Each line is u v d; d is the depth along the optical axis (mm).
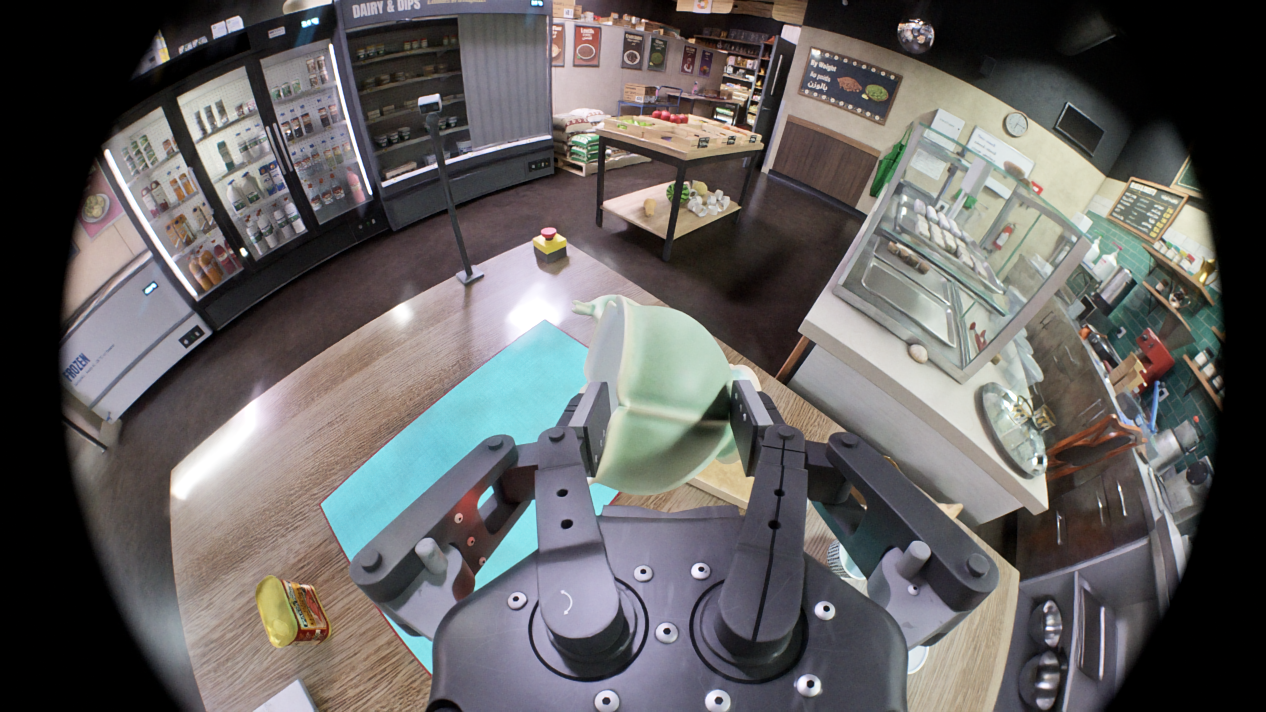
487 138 2462
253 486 333
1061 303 1341
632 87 3756
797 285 2310
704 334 136
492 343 634
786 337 1896
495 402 542
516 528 410
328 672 203
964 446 453
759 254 2545
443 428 494
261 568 255
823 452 84
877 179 3317
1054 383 1171
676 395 115
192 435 845
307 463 396
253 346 1348
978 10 1202
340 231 1947
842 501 81
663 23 6223
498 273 789
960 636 293
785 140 3899
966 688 224
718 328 1875
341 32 977
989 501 440
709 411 122
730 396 133
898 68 2305
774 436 87
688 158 1675
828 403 664
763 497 59
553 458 83
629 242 2416
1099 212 1223
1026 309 363
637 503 461
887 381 532
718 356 133
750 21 6177
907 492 58
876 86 2627
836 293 669
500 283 763
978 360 481
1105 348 891
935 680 252
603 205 2394
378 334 613
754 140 2143
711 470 478
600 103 3832
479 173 2614
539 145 2905
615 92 3866
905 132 2719
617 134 1848
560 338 658
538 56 2223
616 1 4980
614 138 1883
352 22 981
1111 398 649
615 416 110
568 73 3165
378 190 1992
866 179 3453
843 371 596
